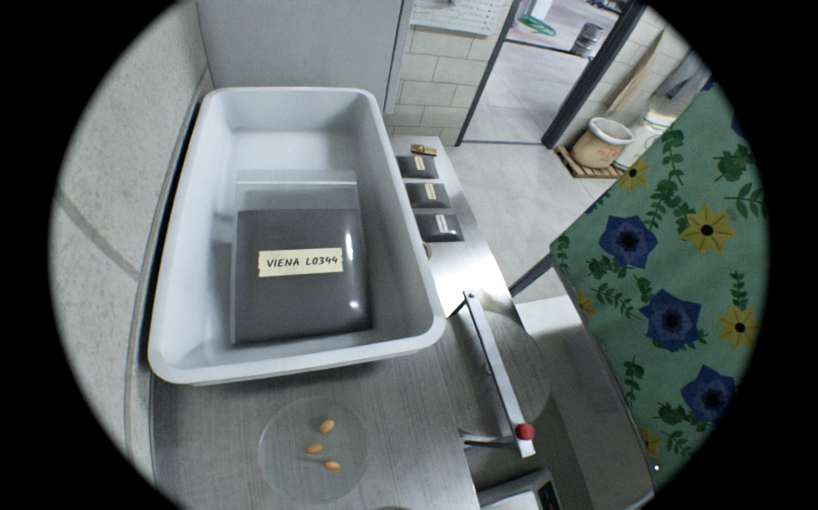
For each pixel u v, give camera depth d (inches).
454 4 65.24
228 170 14.84
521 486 21.77
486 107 127.02
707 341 22.52
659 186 25.37
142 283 8.88
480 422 16.80
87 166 6.36
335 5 15.29
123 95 7.84
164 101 10.91
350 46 17.58
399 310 12.35
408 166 43.53
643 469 49.07
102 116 6.83
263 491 8.32
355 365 11.05
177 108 12.24
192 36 13.42
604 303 33.29
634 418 29.03
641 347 28.71
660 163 25.00
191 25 13.04
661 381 26.79
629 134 102.80
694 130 21.57
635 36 78.14
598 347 35.44
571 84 164.22
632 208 28.27
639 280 28.78
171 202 11.52
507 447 16.79
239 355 10.33
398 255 12.78
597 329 33.56
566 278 39.03
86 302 6.10
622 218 29.51
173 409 9.02
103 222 7.10
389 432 10.01
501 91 138.96
